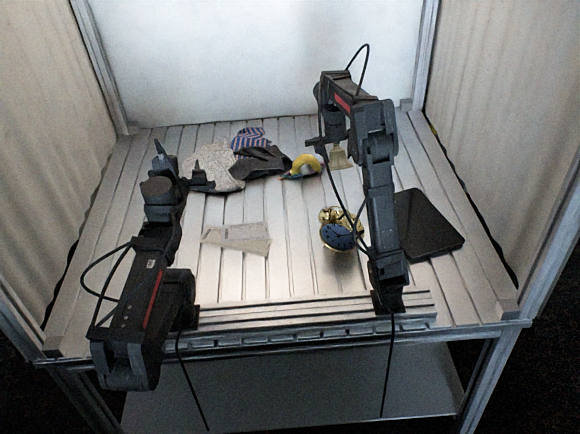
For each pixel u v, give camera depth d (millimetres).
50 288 1223
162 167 965
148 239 895
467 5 1331
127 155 1715
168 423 1557
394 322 1089
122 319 787
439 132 1650
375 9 1589
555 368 1866
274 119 1824
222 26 1596
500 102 1178
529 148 1067
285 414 1554
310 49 1663
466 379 1853
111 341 758
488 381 1317
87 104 1562
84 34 1545
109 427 1366
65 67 1419
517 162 1117
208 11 1562
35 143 1208
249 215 1418
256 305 1122
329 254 1279
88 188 1520
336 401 1576
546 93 980
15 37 1156
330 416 1540
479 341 1973
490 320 1094
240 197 1484
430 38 1617
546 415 1733
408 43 1675
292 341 1099
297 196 1470
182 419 1564
